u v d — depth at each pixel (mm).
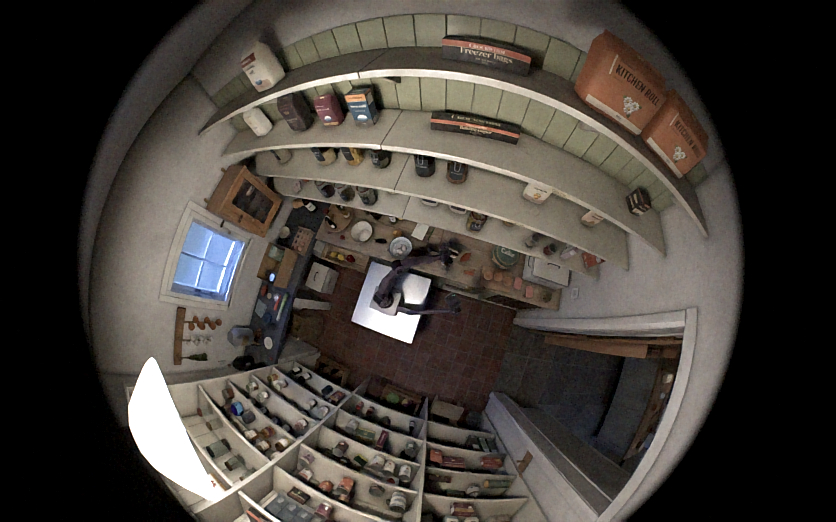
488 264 1462
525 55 217
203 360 892
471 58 285
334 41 355
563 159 515
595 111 233
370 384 2109
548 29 165
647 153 192
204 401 531
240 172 891
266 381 1273
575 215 738
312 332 2094
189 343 769
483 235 1052
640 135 207
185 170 599
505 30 229
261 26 204
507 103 474
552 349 1957
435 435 1373
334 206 1715
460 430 1363
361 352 2229
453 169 746
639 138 207
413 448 1012
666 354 450
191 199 726
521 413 1324
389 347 2217
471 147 554
